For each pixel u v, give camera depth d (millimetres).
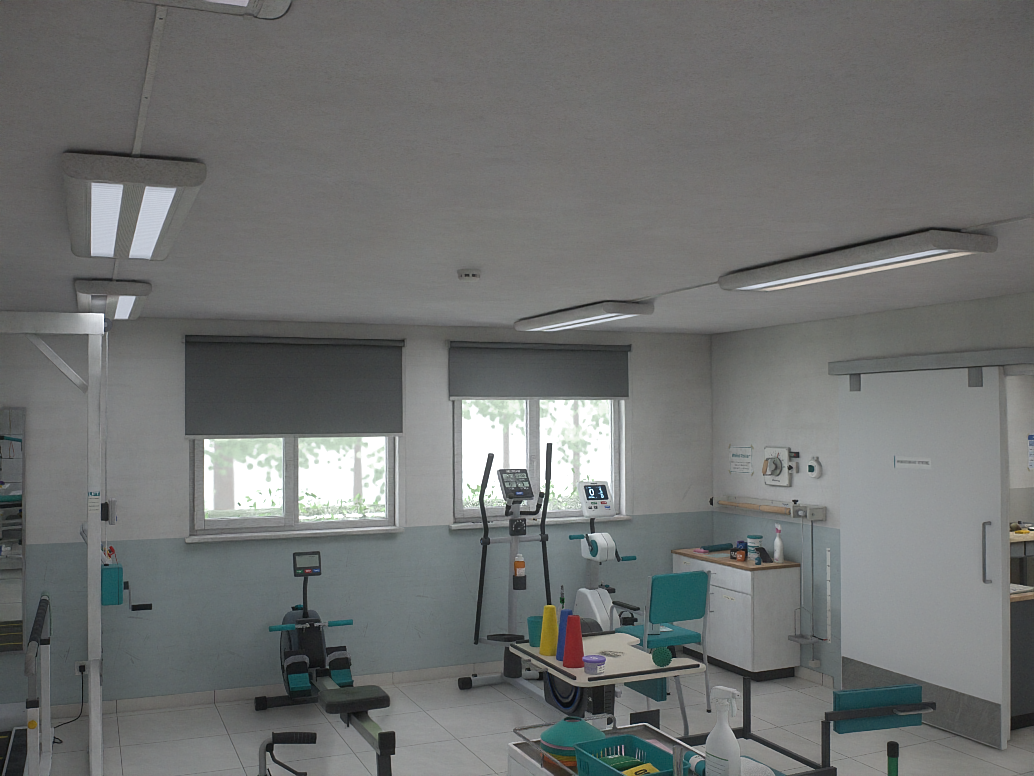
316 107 2042
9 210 3004
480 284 4852
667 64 1803
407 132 2232
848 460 6416
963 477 5552
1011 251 3902
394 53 1740
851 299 5567
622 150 2398
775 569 6853
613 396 7579
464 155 2436
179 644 6307
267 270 4327
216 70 1812
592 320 5973
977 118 2125
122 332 6234
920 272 4495
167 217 2790
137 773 5077
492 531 7176
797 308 6037
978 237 3450
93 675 4605
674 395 7813
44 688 5204
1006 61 1773
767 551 7276
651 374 7737
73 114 2059
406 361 6963
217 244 3659
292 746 5525
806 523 6880
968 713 5487
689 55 1757
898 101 2013
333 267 4259
